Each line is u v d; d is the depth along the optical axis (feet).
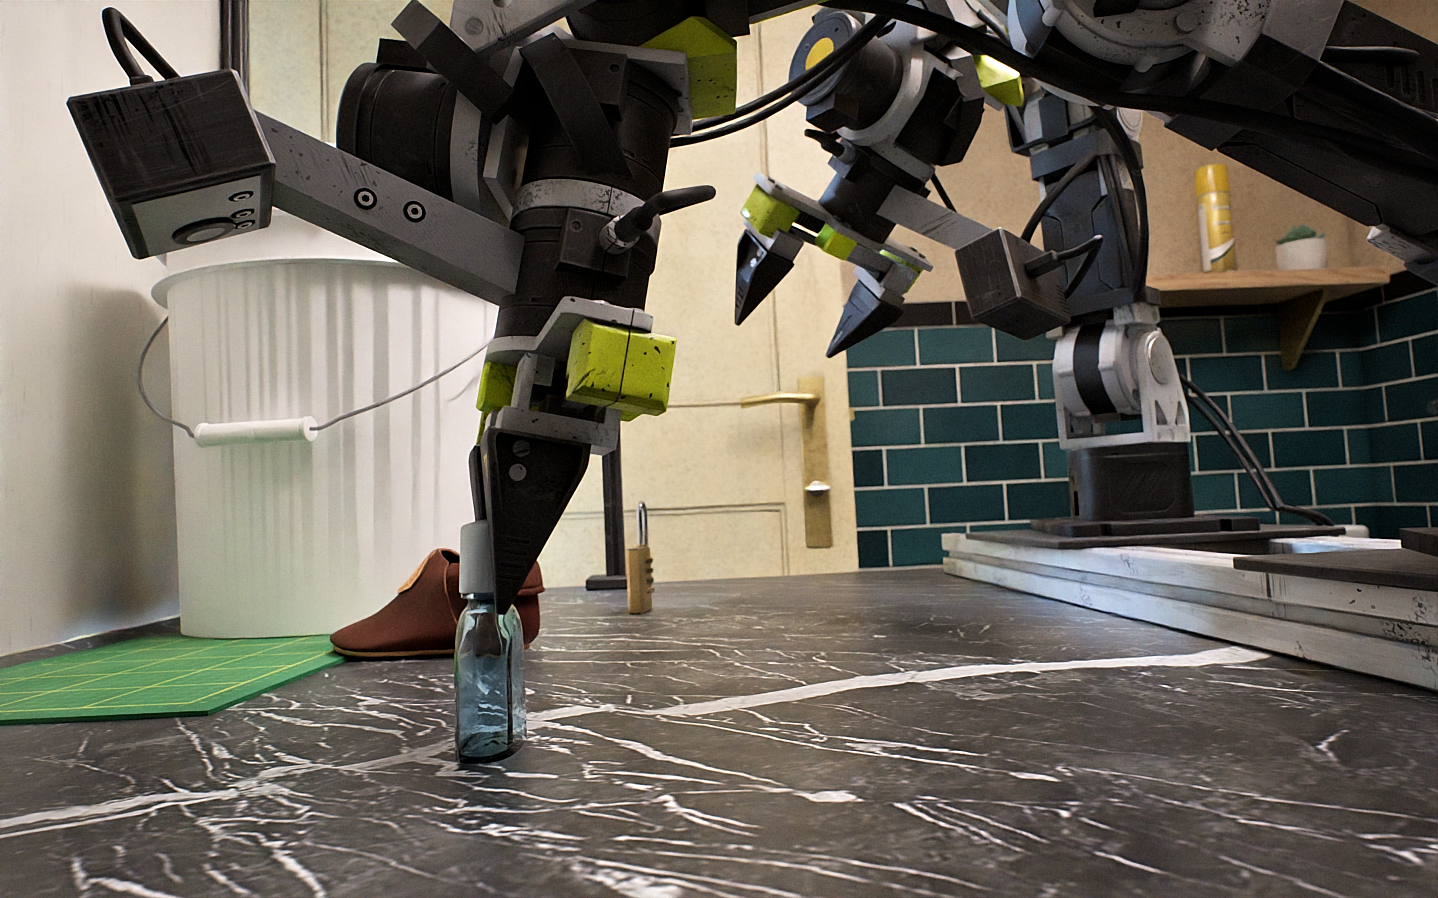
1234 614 1.547
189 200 0.938
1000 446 5.837
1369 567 1.188
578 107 1.095
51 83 2.478
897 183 2.017
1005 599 2.348
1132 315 2.325
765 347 4.990
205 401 2.271
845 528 4.915
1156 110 1.175
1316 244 5.623
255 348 2.229
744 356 4.981
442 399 2.356
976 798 0.834
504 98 1.101
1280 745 0.955
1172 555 1.791
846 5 1.317
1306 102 1.115
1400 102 1.045
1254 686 1.232
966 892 0.640
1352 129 1.118
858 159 1.994
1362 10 1.098
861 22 1.890
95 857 0.791
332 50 5.004
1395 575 1.127
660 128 1.182
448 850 0.768
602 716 1.237
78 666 1.883
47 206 2.442
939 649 1.642
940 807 0.815
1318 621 1.377
